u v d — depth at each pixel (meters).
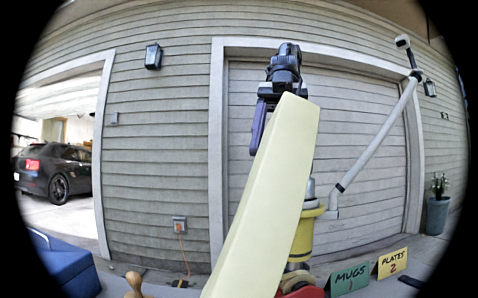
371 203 2.093
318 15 2.043
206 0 1.974
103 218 1.668
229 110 2.088
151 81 1.845
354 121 2.167
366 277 0.316
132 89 1.817
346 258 1.808
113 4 1.859
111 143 1.764
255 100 2.114
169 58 1.879
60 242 0.269
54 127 5.550
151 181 1.760
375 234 2.061
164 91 1.843
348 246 2.029
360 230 2.055
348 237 2.040
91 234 2.214
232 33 1.930
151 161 1.769
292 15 2.001
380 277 0.313
